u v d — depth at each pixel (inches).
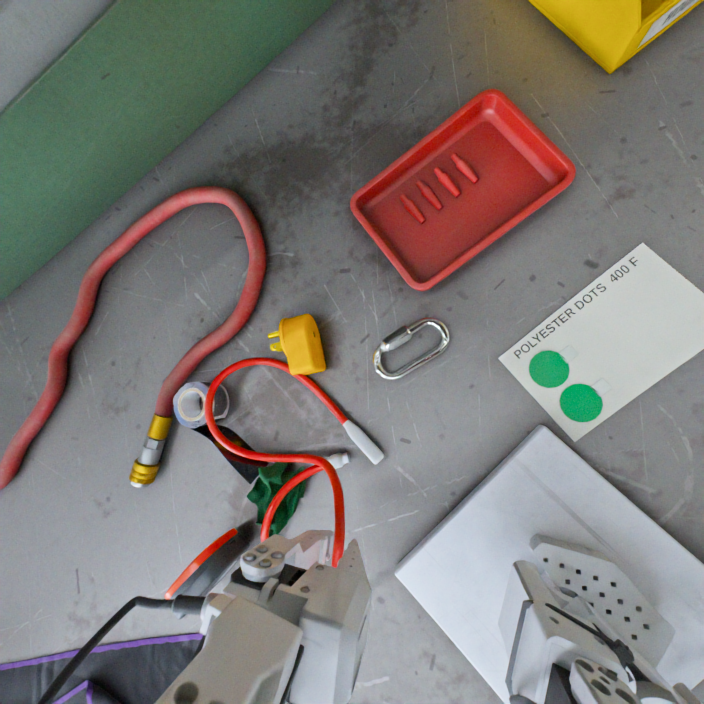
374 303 13.21
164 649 13.65
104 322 15.98
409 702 11.59
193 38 13.06
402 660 11.75
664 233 11.28
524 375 11.74
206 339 13.94
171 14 12.18
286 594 6.24
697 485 10.45
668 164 11.47
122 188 16.19
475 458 11.87
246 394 14.02
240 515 13.56
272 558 7.05
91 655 14.33
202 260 15.12
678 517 10.47
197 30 12.94
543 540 10.34
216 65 14.22
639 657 8.26
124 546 14.57
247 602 5.35
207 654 4.38
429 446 12.25
